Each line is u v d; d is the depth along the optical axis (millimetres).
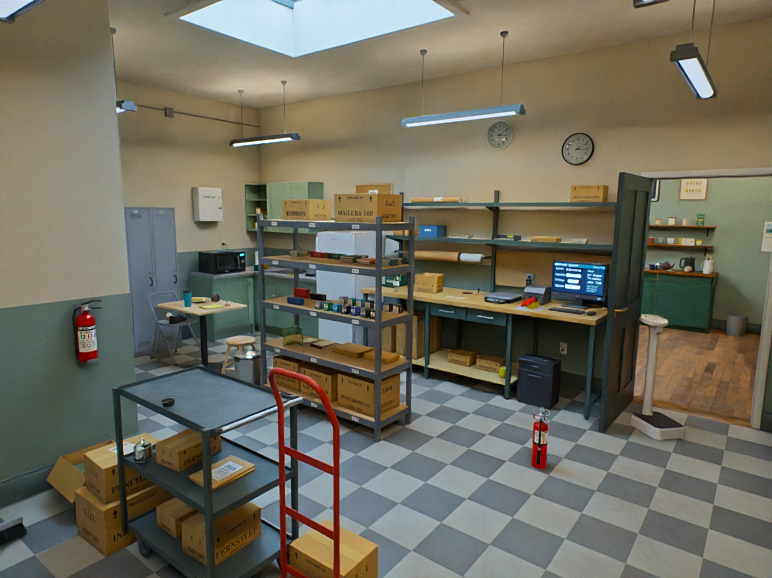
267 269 7392
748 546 2748
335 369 4392
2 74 2835
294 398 2391
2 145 2864
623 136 4605
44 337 3124
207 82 6055
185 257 6904
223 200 7290
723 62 4106
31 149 2974
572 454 3739
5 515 2952
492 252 5456
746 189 7438
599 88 4683
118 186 3380
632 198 4080
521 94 5133
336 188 6826
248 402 2369
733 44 4055
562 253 5012
